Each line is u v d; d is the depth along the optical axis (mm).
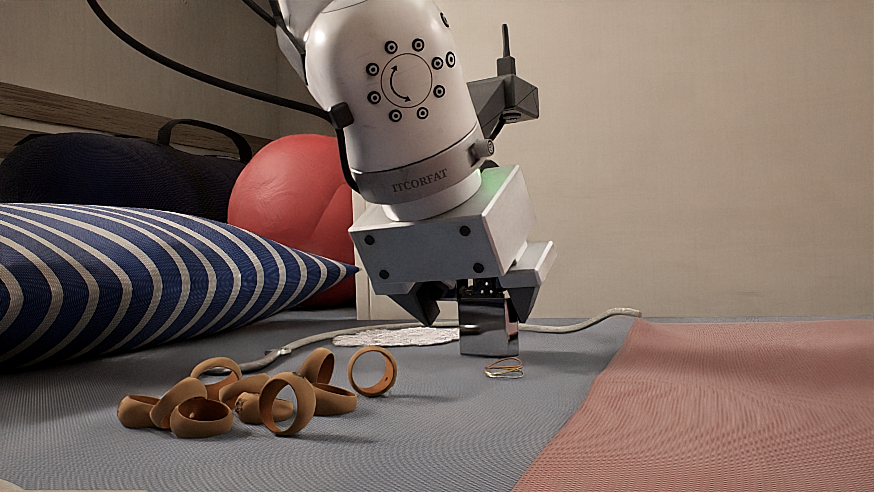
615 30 743
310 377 375
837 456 247
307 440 299
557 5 760
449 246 457
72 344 502
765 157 704
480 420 321
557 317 764
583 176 754
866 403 321
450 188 451
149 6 1477
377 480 243
